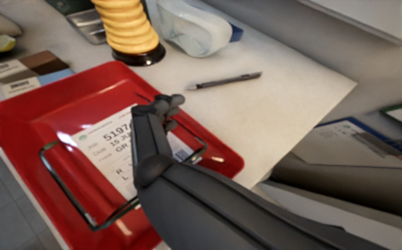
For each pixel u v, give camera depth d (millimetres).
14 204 828
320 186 665
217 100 220
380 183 411
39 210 142
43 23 267
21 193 854
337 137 383
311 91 244
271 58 275
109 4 154
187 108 209
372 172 400
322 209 507
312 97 238
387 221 320
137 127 55
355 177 462
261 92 234
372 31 187
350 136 354
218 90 229
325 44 255
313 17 238
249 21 314
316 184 677
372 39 213
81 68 226
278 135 201
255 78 248
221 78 241
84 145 166
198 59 257
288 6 249
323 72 269
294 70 265
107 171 155
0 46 205
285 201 788
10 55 226
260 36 304
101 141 169
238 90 232
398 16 164
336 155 435
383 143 311
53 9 288
